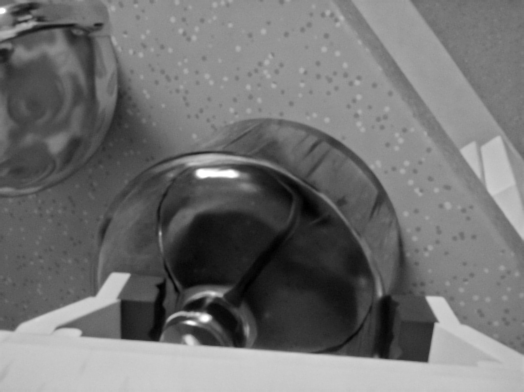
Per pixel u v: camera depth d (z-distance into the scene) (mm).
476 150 431
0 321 262
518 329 186
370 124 180
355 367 101
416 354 140
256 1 179
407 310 143
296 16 176
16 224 240
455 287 188
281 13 177
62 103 158
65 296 244
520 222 278
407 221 186
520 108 1011
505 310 185
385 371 100
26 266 246
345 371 99
